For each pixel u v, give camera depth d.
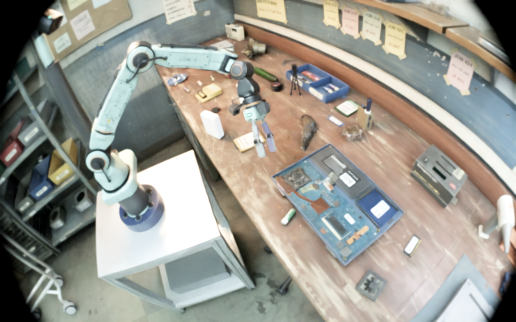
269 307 1.164
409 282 0.487
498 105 0.424
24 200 1.056
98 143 0.518
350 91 0.996
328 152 0.762
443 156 0.626
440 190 0.581
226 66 0.564
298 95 1.010
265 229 0.647
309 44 1.089
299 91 0.996
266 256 1.357
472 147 0.571
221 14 1.550
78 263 1.399
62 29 0.924
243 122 0.937
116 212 0.793
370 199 0.635
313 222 0.626
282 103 0.985
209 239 0.696
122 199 0.633
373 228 0.588
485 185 0.561
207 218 0.740
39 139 0.941
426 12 0.377
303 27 1.080
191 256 1.140
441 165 0.609
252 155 0.821
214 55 0.533
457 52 0.479
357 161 0.750
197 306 1.197
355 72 0.934
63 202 1.647
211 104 1.049
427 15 0.355
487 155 0.519
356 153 0.771
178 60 0.499
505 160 0.463
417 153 0.737
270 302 1.181
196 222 0.735
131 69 0.445
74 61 1.143
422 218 0.589
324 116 0.904
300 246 0.604
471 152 0.594
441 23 0.323
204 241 0.694
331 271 0.549
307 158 0.766
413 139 0.779
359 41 0.836
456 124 0.602
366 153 0.766
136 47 0.420
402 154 0.743
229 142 0.876
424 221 0.582
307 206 0.658
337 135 0.833
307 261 0.576
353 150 0.781
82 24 1.005
